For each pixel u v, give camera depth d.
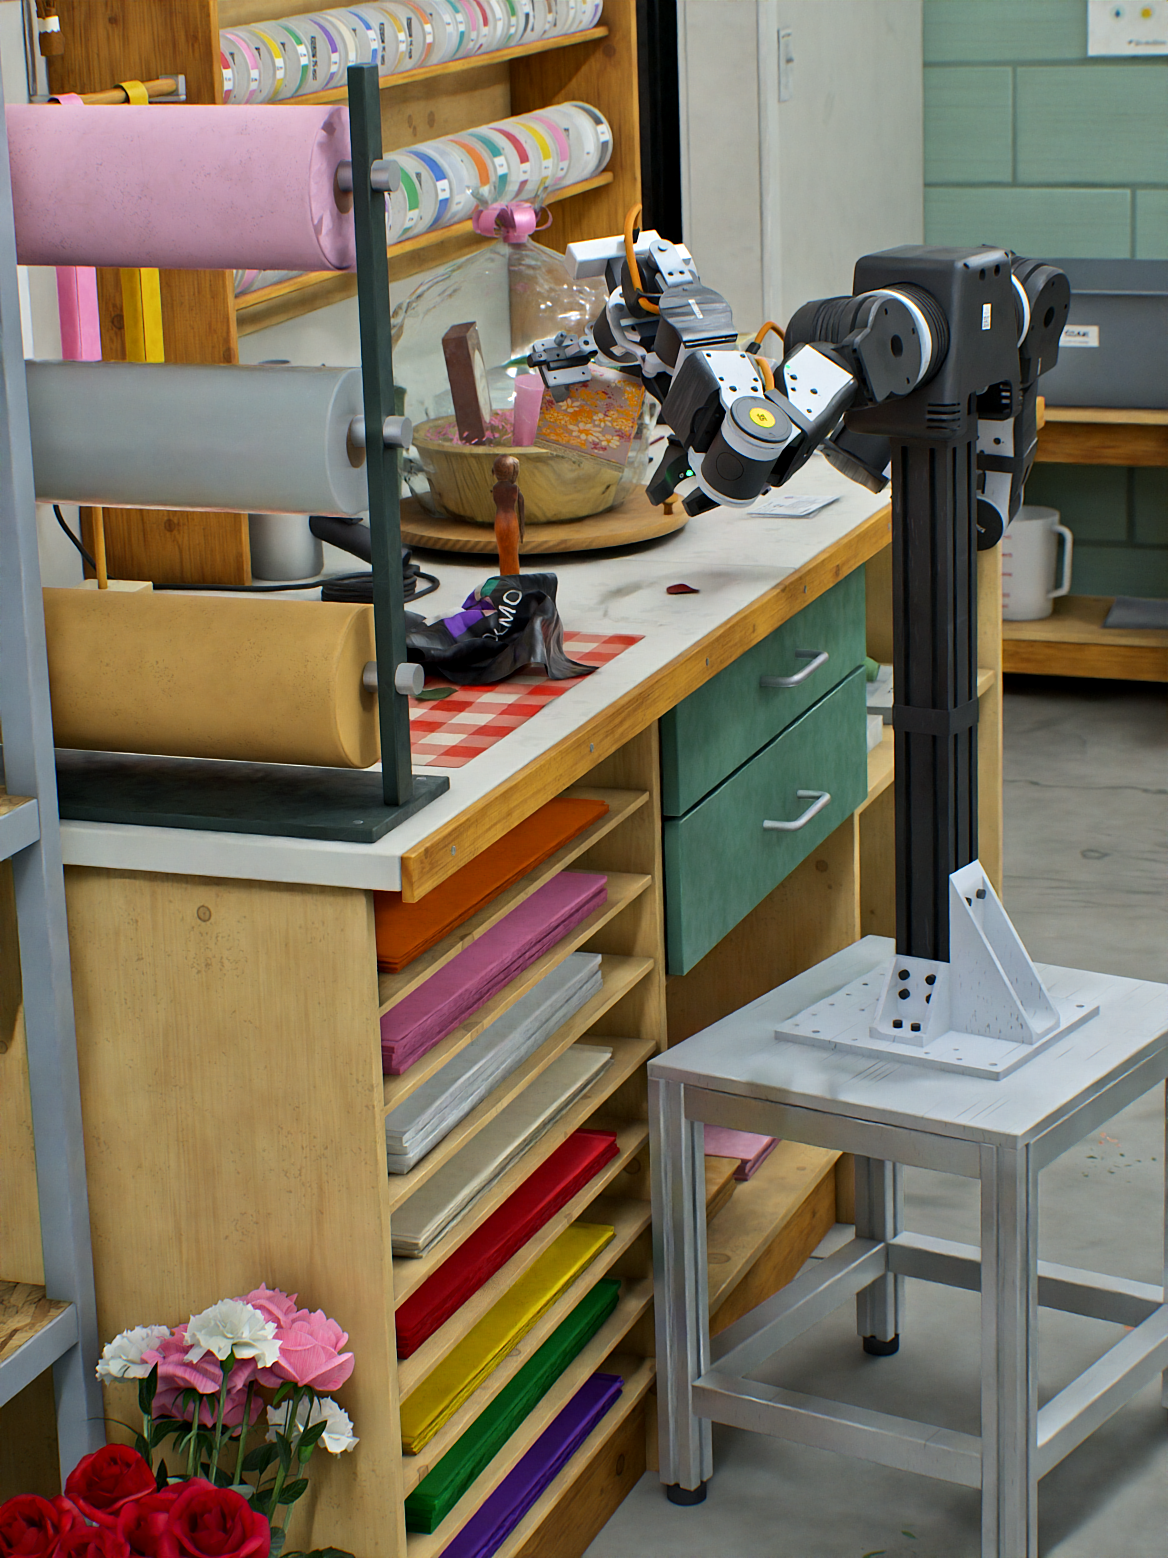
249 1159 2.986
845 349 3.225
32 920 2.879
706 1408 3.609
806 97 6.112
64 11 3.663
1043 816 5.955
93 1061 3.015
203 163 2.785
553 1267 3.462
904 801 3.533
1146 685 6.754
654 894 3.555
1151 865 5.677
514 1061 3.271
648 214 6.292
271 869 2.882
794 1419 3.551
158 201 2.803
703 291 3.198
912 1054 3.506
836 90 6.271
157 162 2.799
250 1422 2.998
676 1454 3.651
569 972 3.432
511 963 3.262
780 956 4.276
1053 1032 3.553
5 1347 2.884
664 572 3.780
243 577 3.764
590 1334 3.528
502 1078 3.251
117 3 3.640
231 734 2.910
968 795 3.537
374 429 2.842
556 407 3.449
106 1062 3.010
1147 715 6.547
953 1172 3.376
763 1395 3.579
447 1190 3.194
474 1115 3.174
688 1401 3.617
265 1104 2.966
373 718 2.932
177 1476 2.863
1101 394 6.396
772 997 3.710
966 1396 3.879
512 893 3.220
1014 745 6.382
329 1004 2.920
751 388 3.137
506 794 3.013
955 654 3.482
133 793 2.987
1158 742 6.369
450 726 3.203
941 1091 3.436
